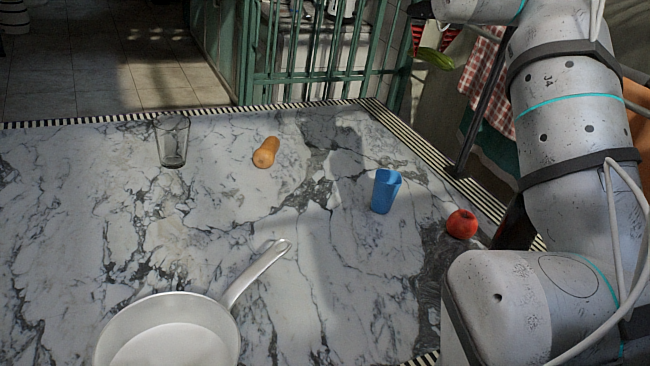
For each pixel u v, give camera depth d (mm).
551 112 449
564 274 378
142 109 3136
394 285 942
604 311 364
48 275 829
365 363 780
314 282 914
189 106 3279
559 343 352
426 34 2134
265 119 1456
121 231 948
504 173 1766
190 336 765
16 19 3776
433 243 1074
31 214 948
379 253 1016
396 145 1449
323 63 2609
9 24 3775
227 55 3342
